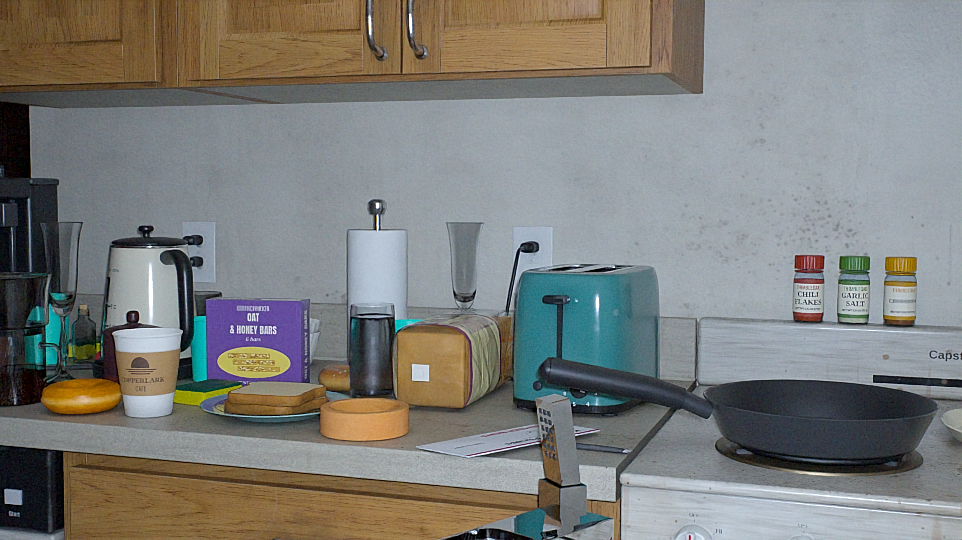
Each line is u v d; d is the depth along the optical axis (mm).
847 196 1716
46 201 2023
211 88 1734
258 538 1380
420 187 1940
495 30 1530
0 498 1506
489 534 1034
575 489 1123
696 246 1794
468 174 1911
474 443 1304
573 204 1855
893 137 1690
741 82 1756
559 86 1667
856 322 1664
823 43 1714
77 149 2163
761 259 1763
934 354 1630
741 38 1752
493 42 1532
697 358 1748
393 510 1319
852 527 1120
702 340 1736
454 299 1933
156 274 1756
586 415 1498
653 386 1264
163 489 1420
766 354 1706
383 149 1958
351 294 1835
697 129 1782
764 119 1748
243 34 1661
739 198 1768
